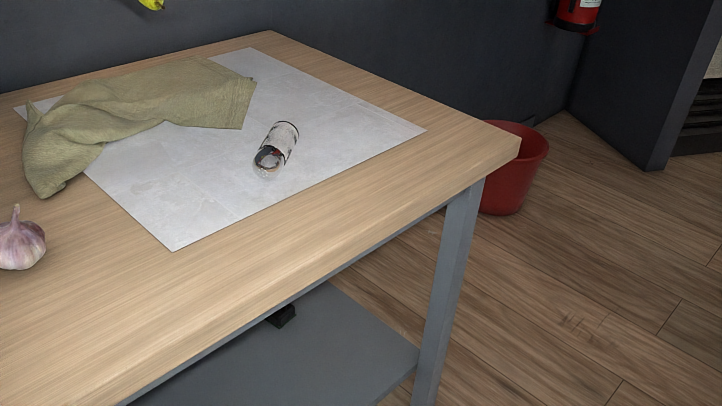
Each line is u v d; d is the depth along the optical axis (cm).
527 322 158.2
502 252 182.8
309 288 70.8
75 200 67.6
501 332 154.5
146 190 70.0
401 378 116.0
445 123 90.5
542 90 247.6
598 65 249.8
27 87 94.5
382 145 83.1
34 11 90.3
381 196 72.4
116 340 50.9
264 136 83.0
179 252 61.2
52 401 45.5
